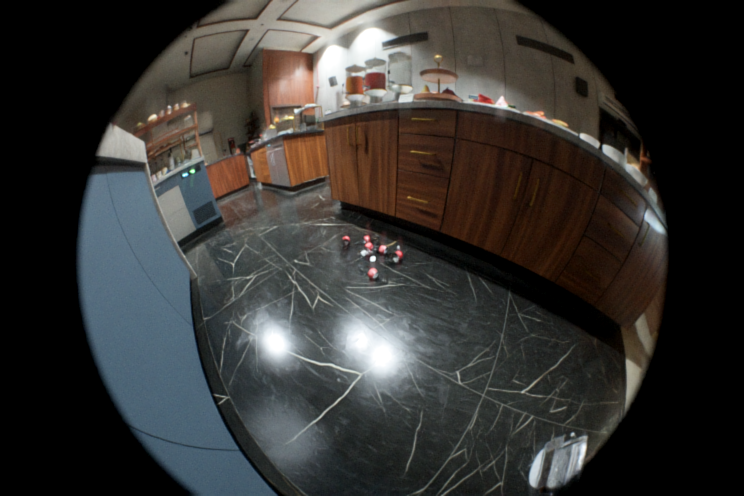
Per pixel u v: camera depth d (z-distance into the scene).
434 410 0.407
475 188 0.783
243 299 0.774
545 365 0.420
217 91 2.190
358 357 0.578
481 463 0.210
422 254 1.060
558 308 0.627
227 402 0.360
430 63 1.777
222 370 0.459
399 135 0.882
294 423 0.366
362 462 0.279
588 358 0.322
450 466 0.235
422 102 0.655
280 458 0.250
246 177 3.079
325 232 1.301
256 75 2.363
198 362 0.389
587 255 0.446
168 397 0.124
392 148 0.963
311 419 0.387
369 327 0.680
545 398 0.308
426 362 0.550
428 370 0.525
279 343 0.604
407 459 0.281
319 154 2.341
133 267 0.204
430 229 1.200
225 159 2.477
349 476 0.235
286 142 1.846
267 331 0.642
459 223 0.954
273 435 0.314
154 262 0.376
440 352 0.575
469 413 0.374
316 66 2.958
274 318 0.699
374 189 1.240
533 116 0.369
